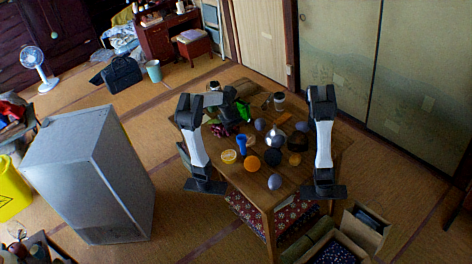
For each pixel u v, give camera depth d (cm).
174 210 210.3
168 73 366.8
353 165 218.8
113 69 329.8
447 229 163.9
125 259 183.5
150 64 351.3
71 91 374.7
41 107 356.3
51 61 407.8
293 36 257.8
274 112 167.6
